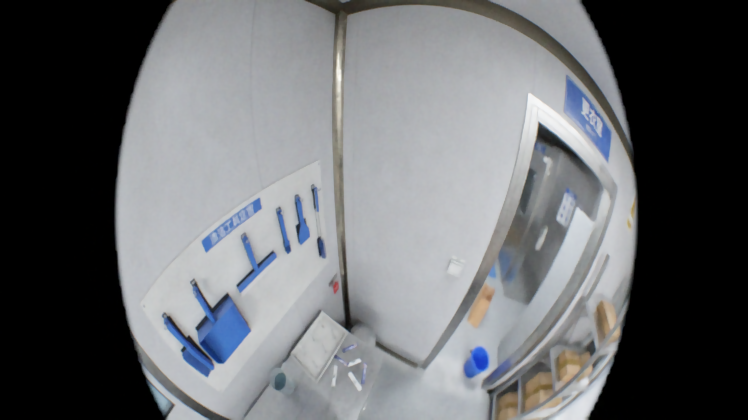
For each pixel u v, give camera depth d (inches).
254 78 15.28
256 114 17.72
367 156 35.29
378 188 36.95
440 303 40.20
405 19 20.46
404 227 37.30
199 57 6.16
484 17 13.90
